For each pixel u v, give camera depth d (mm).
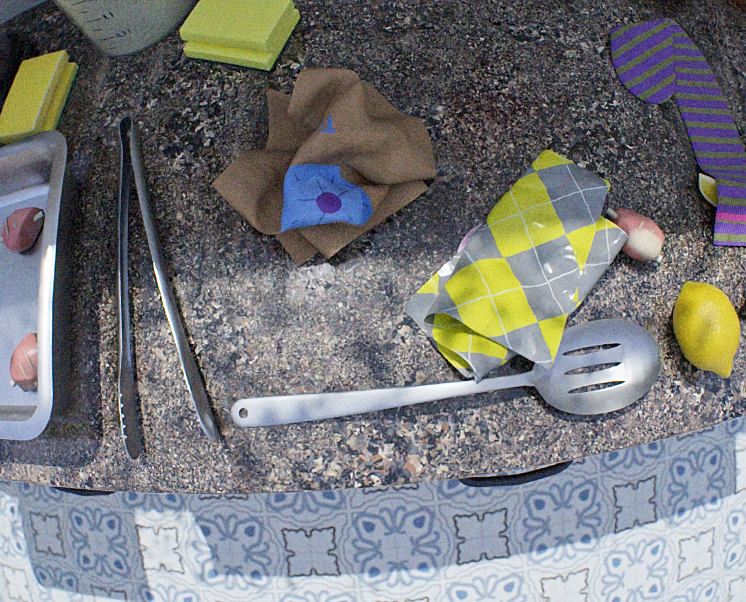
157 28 458
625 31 443
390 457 387
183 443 394
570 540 1141
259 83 457
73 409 402
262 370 404
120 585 1150
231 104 453
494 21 463
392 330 406
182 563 1164
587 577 1117
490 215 405
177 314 402
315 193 374
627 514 1145
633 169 426
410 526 1170
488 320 368
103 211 438
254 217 389
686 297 363
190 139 448
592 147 431
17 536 1177
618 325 381
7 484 1212
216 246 426
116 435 397
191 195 436
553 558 1134
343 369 402
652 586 1095
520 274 391
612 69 448
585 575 1118
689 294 361
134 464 392
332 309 411
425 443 388
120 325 395
